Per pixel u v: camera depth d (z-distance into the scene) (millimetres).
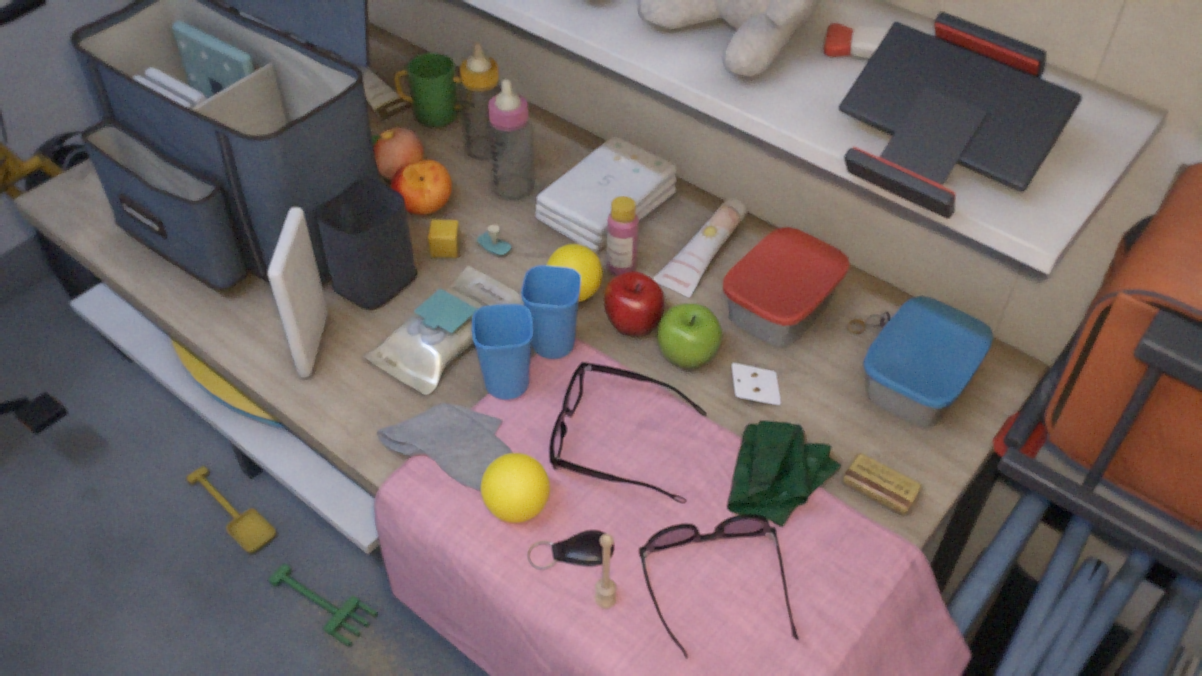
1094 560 1207
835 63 1051
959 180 928
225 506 2054
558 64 1538
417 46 1724
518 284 1351
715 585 1059
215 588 1948
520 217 1438
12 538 2014
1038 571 1490
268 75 1351
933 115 923
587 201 1388
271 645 1873
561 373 1248
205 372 1453
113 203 1343
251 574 1969
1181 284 843
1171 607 1162
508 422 1198
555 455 1115
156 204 1252
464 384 1238
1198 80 973
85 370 2304
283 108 1413
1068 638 1140
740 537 1095
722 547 1090
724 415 1210
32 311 2424
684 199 1467
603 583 1021
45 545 2005
